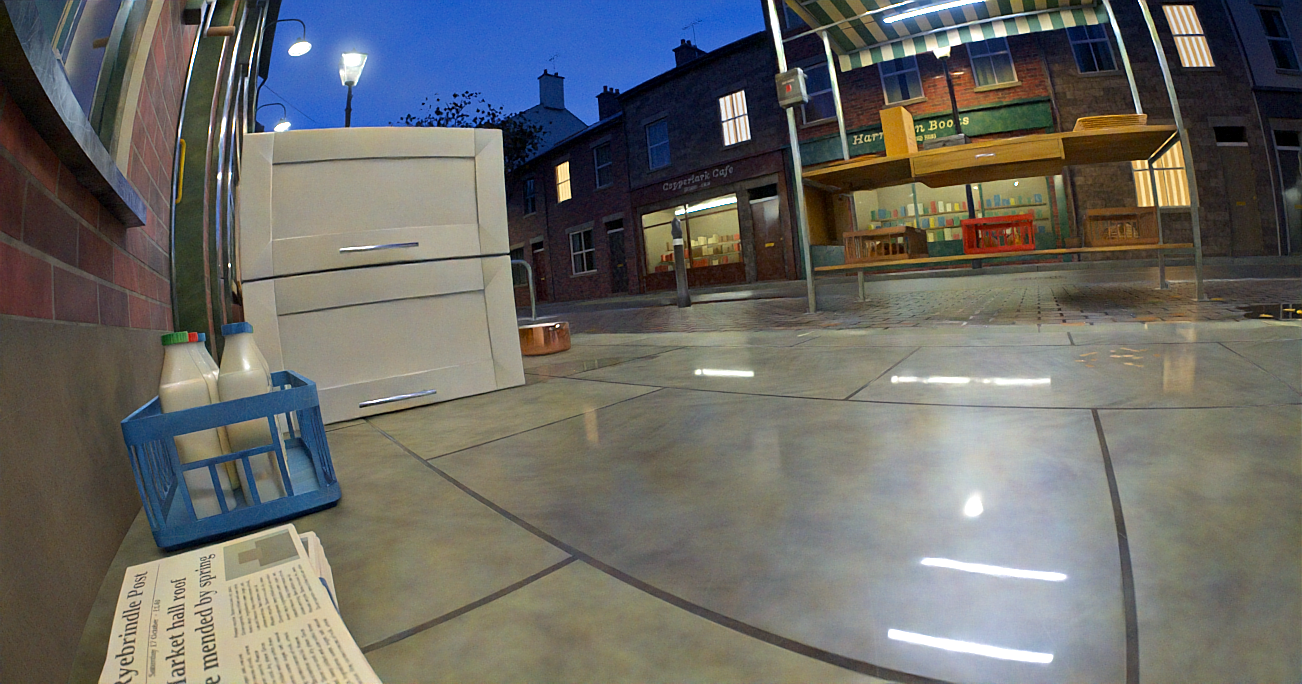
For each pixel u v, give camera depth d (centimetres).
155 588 17.0
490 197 128.7
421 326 116.8
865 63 353.5
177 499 42.5
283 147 88.2
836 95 332.9
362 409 104.9
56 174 17.9
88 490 22.7
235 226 418.3
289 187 90.9
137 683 8.0
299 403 48.2
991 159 203.4
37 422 14.0
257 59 293.2
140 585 16.3
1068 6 230.1
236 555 25.4
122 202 38.0
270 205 87.5
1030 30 259.1
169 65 59.5
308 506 47.5
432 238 117.8
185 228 137.7
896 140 243.9
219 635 15.7
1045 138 183.3
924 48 318.4
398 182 111.1
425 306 117.5
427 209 117.1
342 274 101.6
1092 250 179.0
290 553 27.7
